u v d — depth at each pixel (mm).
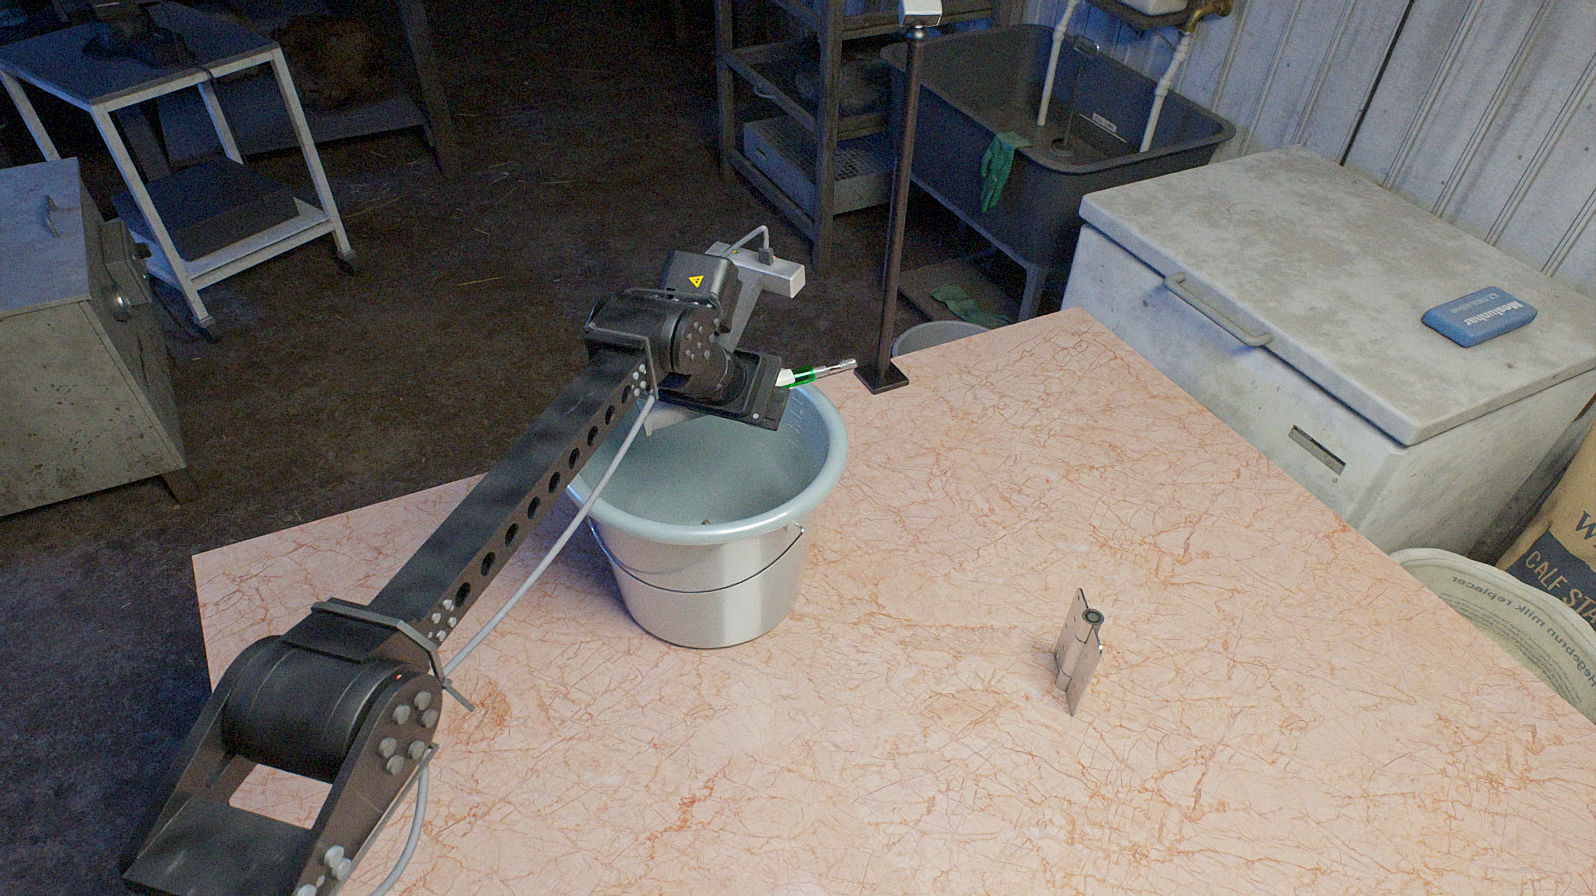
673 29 4454
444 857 983
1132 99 2536
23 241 2069
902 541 1310
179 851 457
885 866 994
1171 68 2294
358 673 491
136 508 2362
